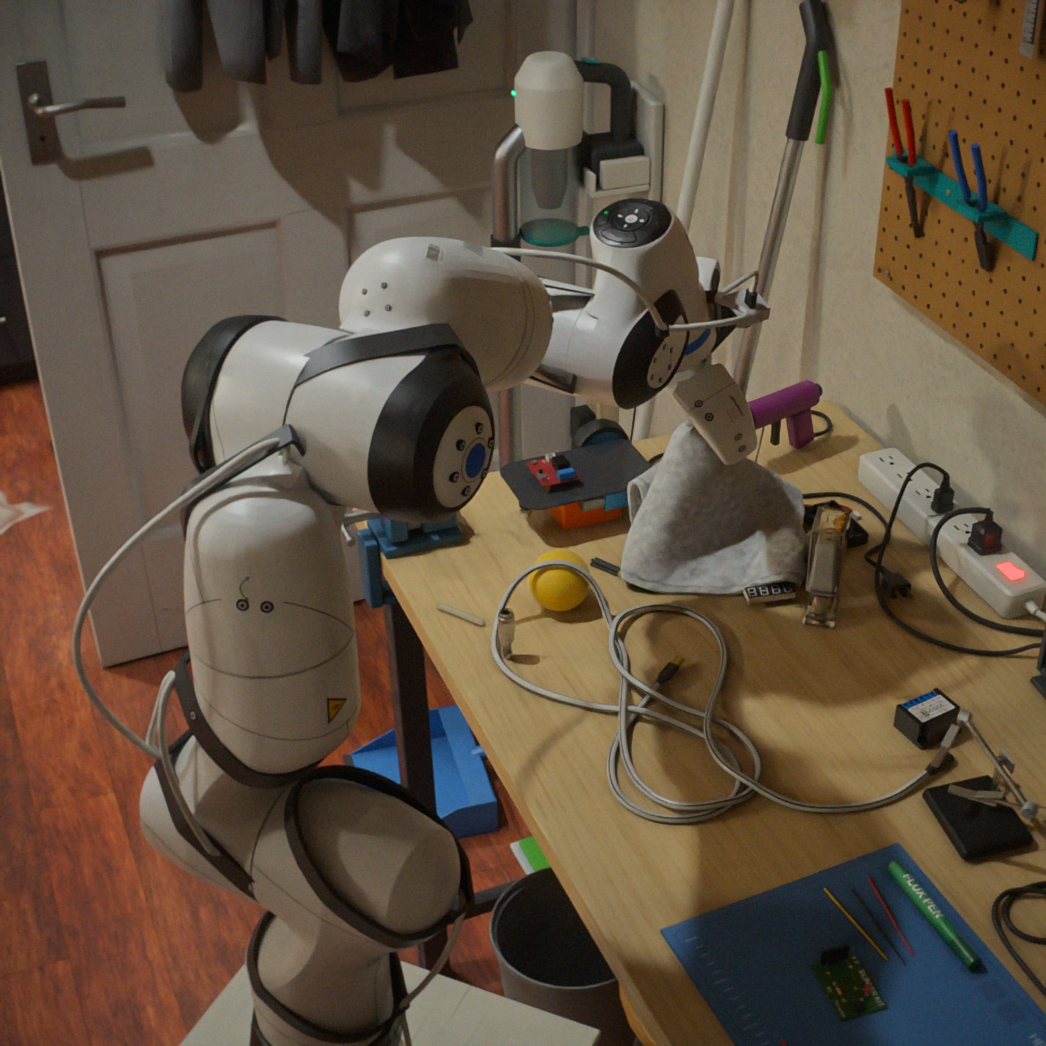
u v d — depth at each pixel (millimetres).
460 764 2460
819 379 2070
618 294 1352
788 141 1895
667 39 2240
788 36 1939
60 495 3138
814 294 2031
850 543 1742
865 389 1970
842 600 1665
